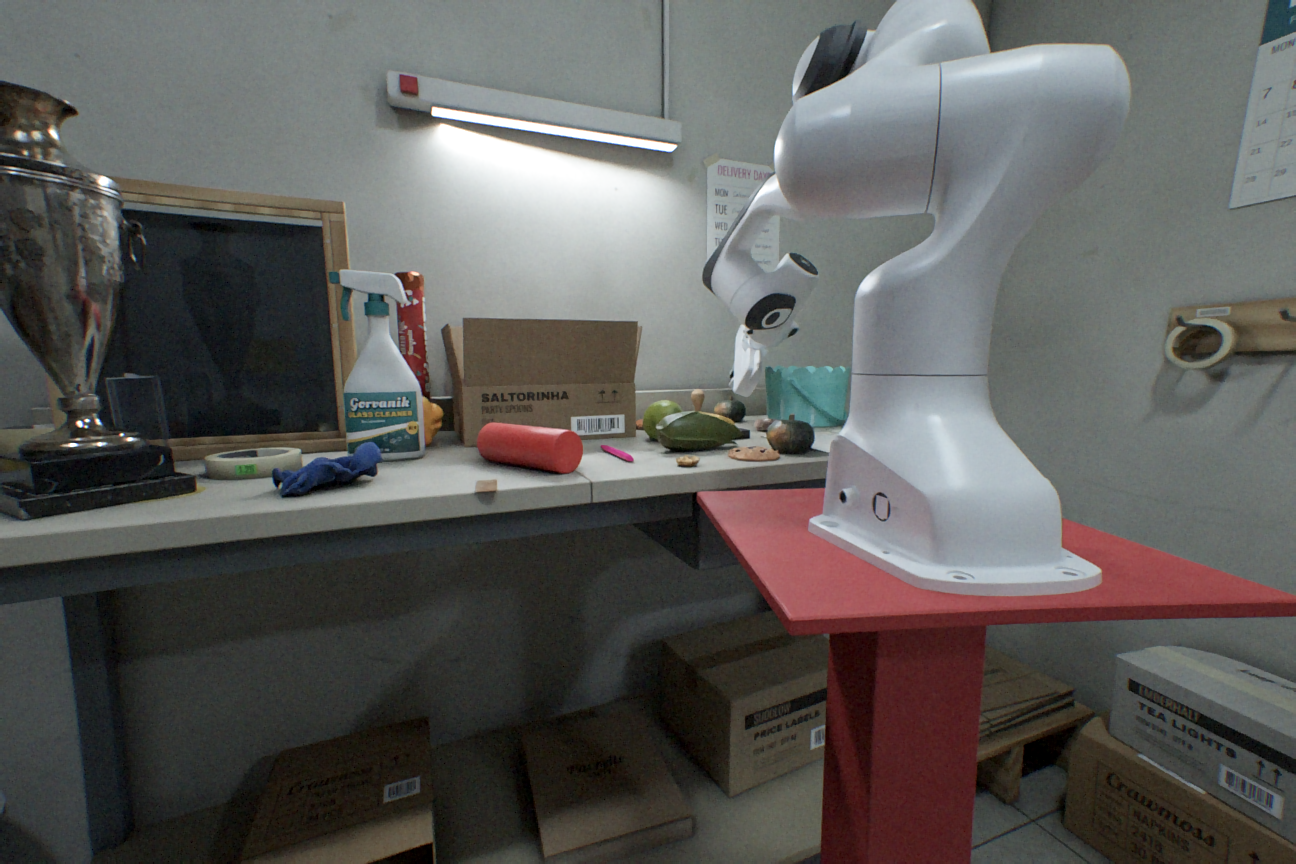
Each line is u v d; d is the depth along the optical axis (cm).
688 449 89.5
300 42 102.4
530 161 119.9
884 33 56.7
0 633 97.4
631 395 106.5
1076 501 149.3
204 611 107.6
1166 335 130.2
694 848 98.1
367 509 59.5
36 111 55.7
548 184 122.0
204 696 109.5
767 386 127.5
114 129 94.6
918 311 45.1
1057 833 128.9
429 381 117.8
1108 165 138.8
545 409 100.5
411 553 120.7
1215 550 125.1
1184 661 120.0
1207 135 122.9
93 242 57.1
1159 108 129.8
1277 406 115.5
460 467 78.0
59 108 56.8
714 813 105.6
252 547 59.7
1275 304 113.7
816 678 115.9
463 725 129.9
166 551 57.0
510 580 129.9
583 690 140.6
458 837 100.8
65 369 58.2
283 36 101.4
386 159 109.6
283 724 115.3
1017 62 41.7
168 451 62.7
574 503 68.3
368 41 106.2
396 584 120.3
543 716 137.4
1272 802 101.1
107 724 99.2
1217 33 121.4
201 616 107.5
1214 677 114.4
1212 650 126.9
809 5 140.9
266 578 110.8
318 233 90.9
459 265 117.1
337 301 91.2
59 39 91.3
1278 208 114.2
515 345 95.6
